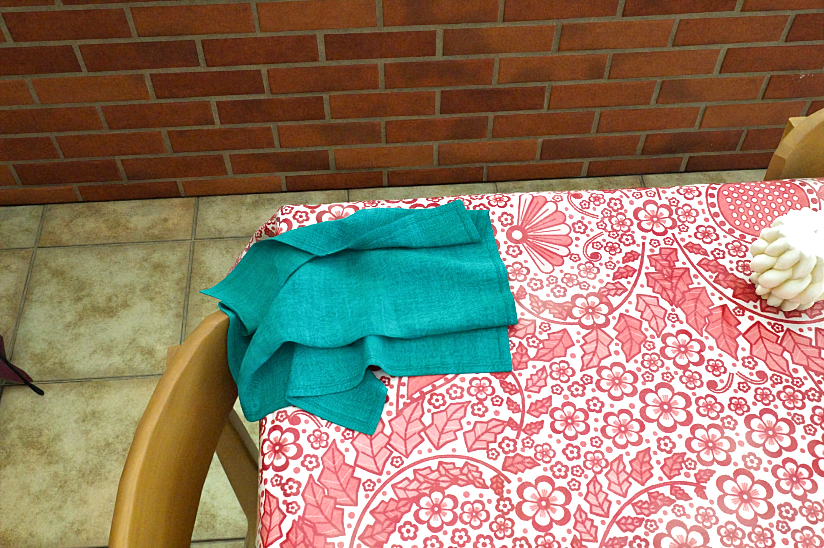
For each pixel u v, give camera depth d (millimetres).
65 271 1857
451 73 1748
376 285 899
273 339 820
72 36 1621
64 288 1831
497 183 2005
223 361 864
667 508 762
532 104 1829
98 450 1613
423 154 1925
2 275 1851
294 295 861
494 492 770
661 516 757
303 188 1985
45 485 1573
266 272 909
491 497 768
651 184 2003
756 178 2014
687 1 1650
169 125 1809
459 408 819
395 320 871
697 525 753
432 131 1871
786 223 838
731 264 920
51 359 1729
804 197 966
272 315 841
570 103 1833
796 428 807
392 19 1638
